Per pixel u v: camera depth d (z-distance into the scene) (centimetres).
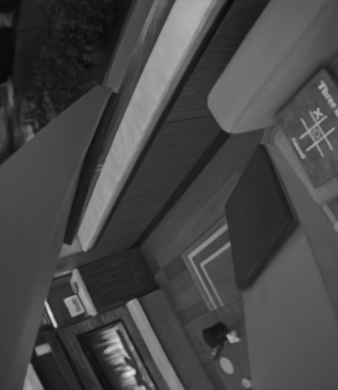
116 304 291.3
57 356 246.3
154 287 313.0
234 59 94.4
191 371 276.4
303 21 71.8
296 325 5.8
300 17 71.7
